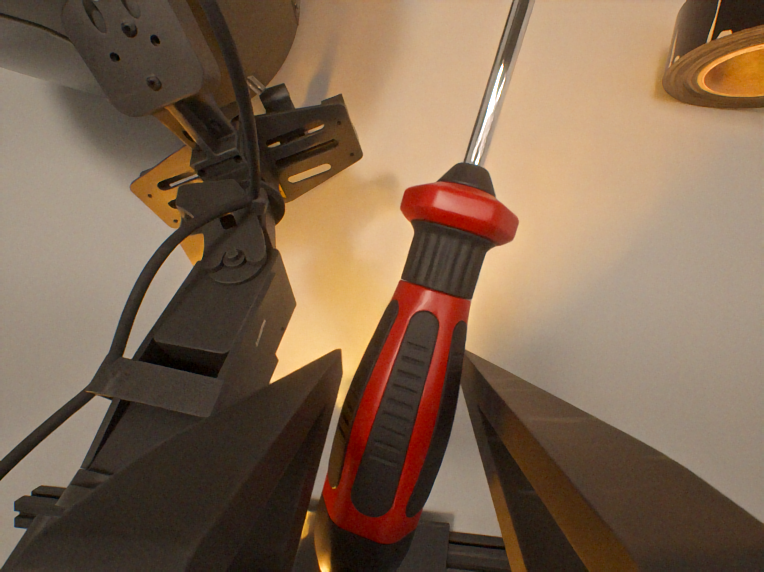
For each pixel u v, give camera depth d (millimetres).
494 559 371
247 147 153
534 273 379
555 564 74
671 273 370
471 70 368
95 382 139
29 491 431
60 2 176
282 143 275
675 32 307
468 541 390
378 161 380
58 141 399
